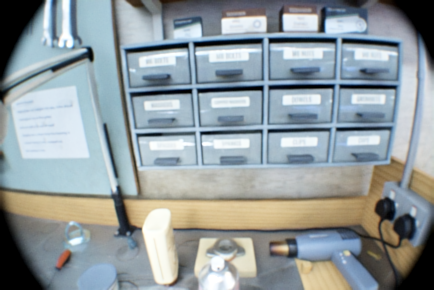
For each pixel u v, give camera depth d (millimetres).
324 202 595
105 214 661
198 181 638
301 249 469
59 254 526
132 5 488
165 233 383
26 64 527
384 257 467
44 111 566
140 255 541
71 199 657
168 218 412
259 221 627
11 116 580
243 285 443
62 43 470
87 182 626
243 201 618
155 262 390
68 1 445
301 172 607
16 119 581
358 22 402
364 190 611
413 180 399
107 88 536
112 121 562
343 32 411
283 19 404
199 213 633
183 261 520
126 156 590
